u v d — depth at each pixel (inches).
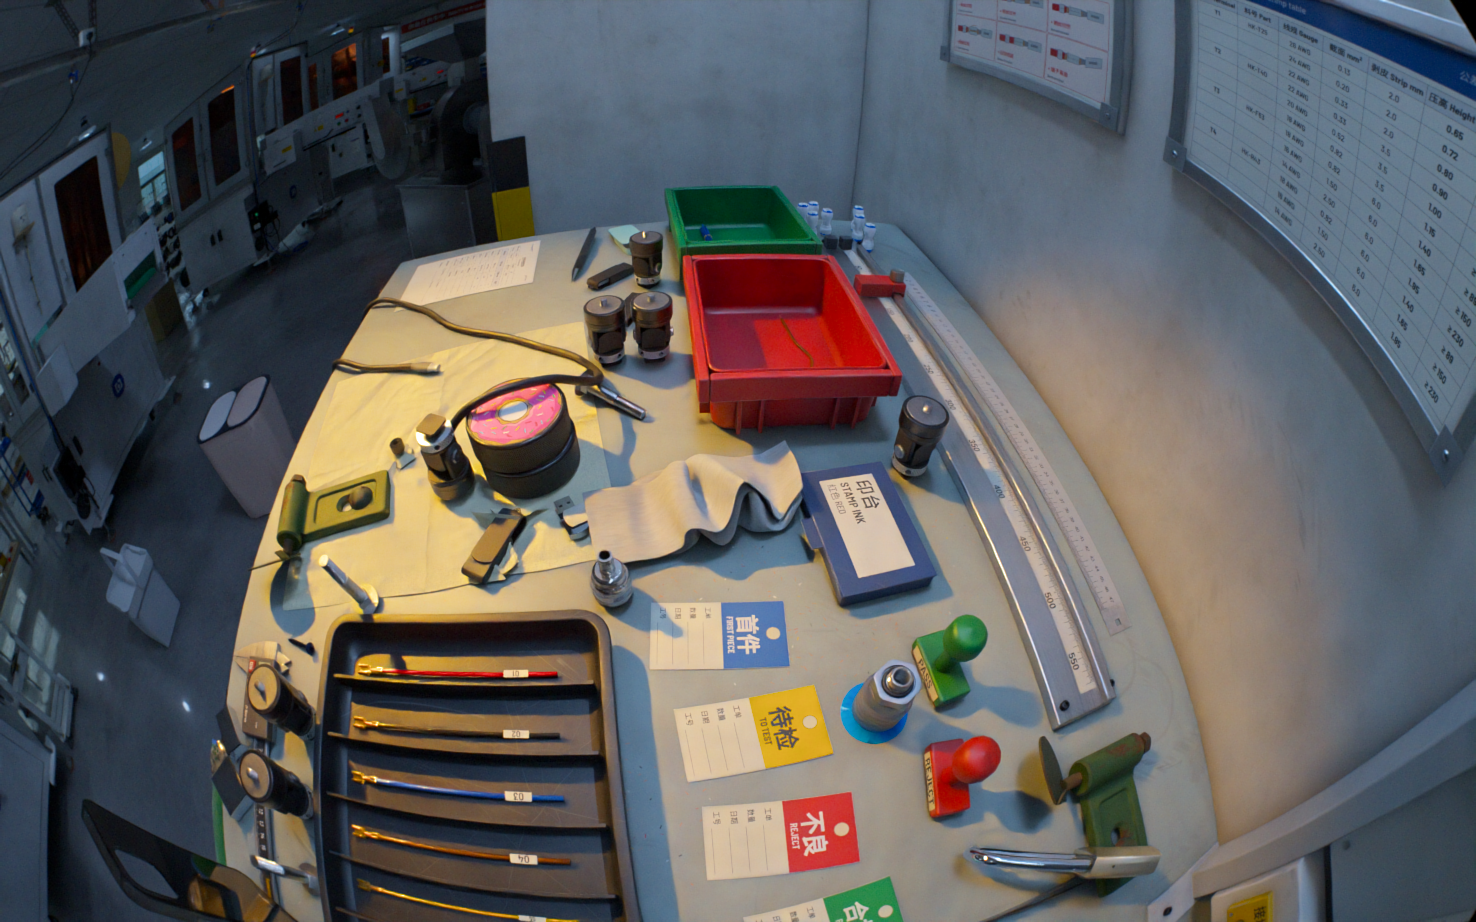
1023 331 20.62
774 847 9.58
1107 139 11.89
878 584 13.42
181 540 48.54
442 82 156.20
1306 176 3.49
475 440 14.43
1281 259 6.02
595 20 24.44
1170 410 12.57
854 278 24.14
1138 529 14.58
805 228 23.13
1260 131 4.48
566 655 12.48
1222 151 6.55
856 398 16.81
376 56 133.33
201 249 93.20
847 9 25.04
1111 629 12.66
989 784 10.20
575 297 23.26
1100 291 15.12
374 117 58.90
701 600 13.76
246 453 45.85
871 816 10.00
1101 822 8.41
